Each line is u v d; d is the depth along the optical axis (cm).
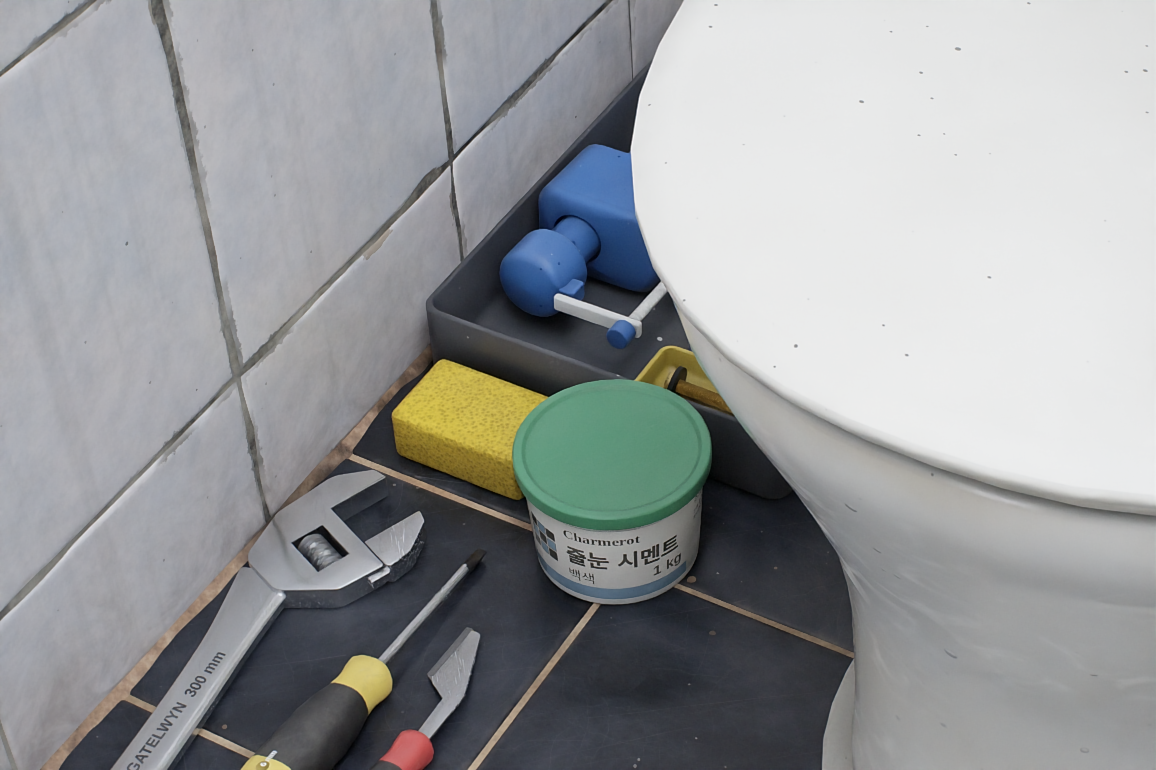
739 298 77.5
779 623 122.9
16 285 104.0
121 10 104.4
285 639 123.8
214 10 110.4
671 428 123.3
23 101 100.6
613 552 121.0
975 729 99.2
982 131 82.5
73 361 109.4
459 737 118.3
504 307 141.7
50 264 105.6
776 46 87.3
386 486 130.4
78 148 104.8
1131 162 80.7
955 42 86.5
